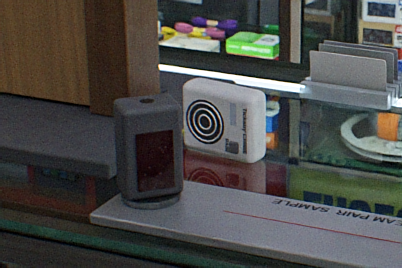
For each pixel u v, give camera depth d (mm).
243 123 966
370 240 819
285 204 875
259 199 883
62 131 995
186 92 988
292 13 2492
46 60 1050
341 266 787
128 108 831
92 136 986
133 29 1010
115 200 870
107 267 837
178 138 852
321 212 864
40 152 949
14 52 1059
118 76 1017
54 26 1034
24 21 1043
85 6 1004
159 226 829
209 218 845
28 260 860
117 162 863
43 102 1068
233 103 965
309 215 857
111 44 1008
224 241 812
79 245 838
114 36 1005
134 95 1029
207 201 875
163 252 817
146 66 1044
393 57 1157
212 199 879
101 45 1012
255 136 973
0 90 1079
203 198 880
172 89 1121
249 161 979
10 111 1040
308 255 793
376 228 840
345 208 874
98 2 998
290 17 2499
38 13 1035
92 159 935
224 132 980
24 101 1068
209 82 990
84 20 1021
